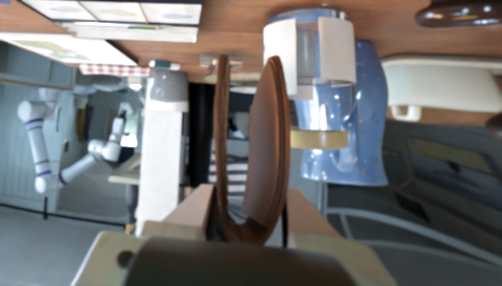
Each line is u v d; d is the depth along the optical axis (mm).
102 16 274
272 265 62
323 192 3060
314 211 113
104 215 3210
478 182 3052
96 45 417
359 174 292
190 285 60
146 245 73
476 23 131
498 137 412
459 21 129
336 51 221
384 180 297
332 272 60
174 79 689
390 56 388
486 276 3001
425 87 373
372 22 266
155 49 465
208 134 1660
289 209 117
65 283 2012
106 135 6727
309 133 218
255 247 71
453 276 2914
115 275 84
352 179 292
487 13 125
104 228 3129
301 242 95
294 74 227
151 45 437
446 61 358
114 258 89
